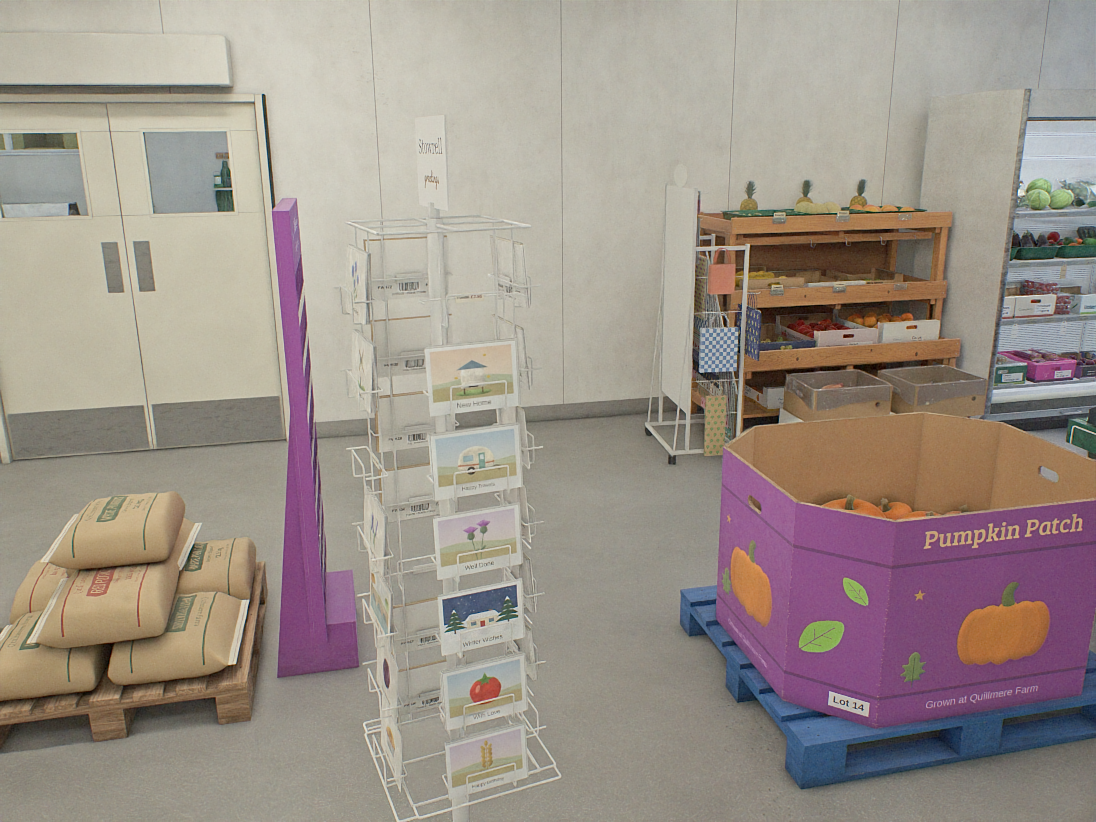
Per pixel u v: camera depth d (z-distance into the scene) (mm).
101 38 4910
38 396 5540
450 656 2051
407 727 3014
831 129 6201
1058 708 2851
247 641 3258
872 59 6133
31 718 2888
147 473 5374
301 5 5279
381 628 1934
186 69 5040
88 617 2870
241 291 5640
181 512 3404
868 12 6040
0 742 2930
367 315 1688
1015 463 3366
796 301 5732
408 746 2920
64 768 2834
